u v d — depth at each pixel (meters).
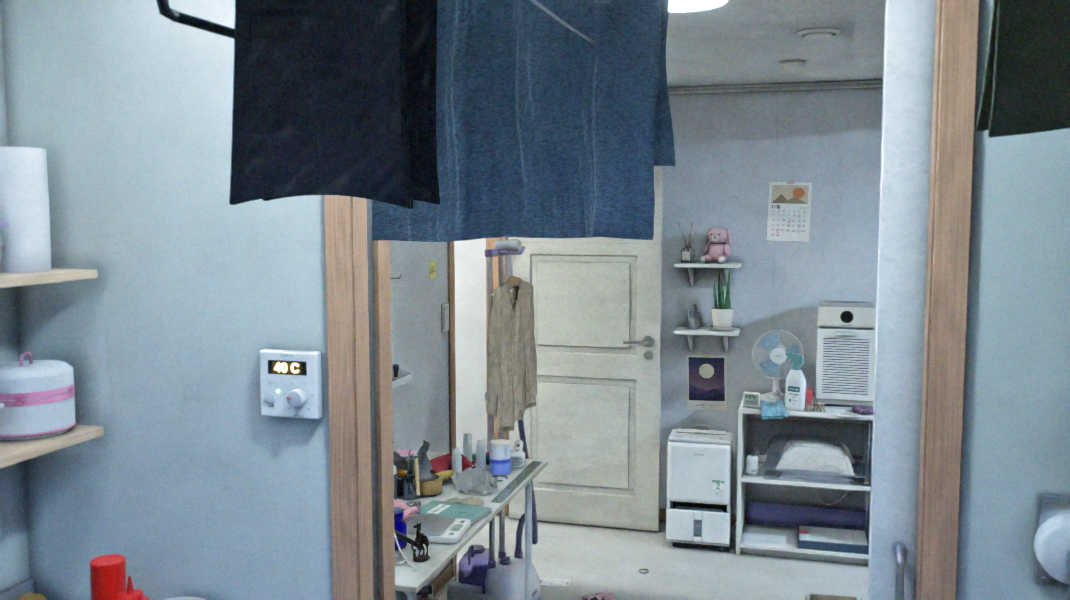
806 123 4.792
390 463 1.908
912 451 1.559
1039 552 1.431
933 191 1.462
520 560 4.013
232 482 1.851
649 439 4.949
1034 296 1.438
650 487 4.970
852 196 4.763
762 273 4.915
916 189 1.523
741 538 4.726
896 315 1.547
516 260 5.061
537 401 5.103
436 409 4.179
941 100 1.439
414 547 2.687
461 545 2.718
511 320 3.838
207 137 1.800
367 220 1.807
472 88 1.009
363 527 1.798
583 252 4.958
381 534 1.883
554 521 5.131
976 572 1.495
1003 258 1.445
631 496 5.007
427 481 3.142
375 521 1.872
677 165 4.985
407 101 0.801
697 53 3.856
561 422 5.075
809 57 3.965
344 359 1.750
